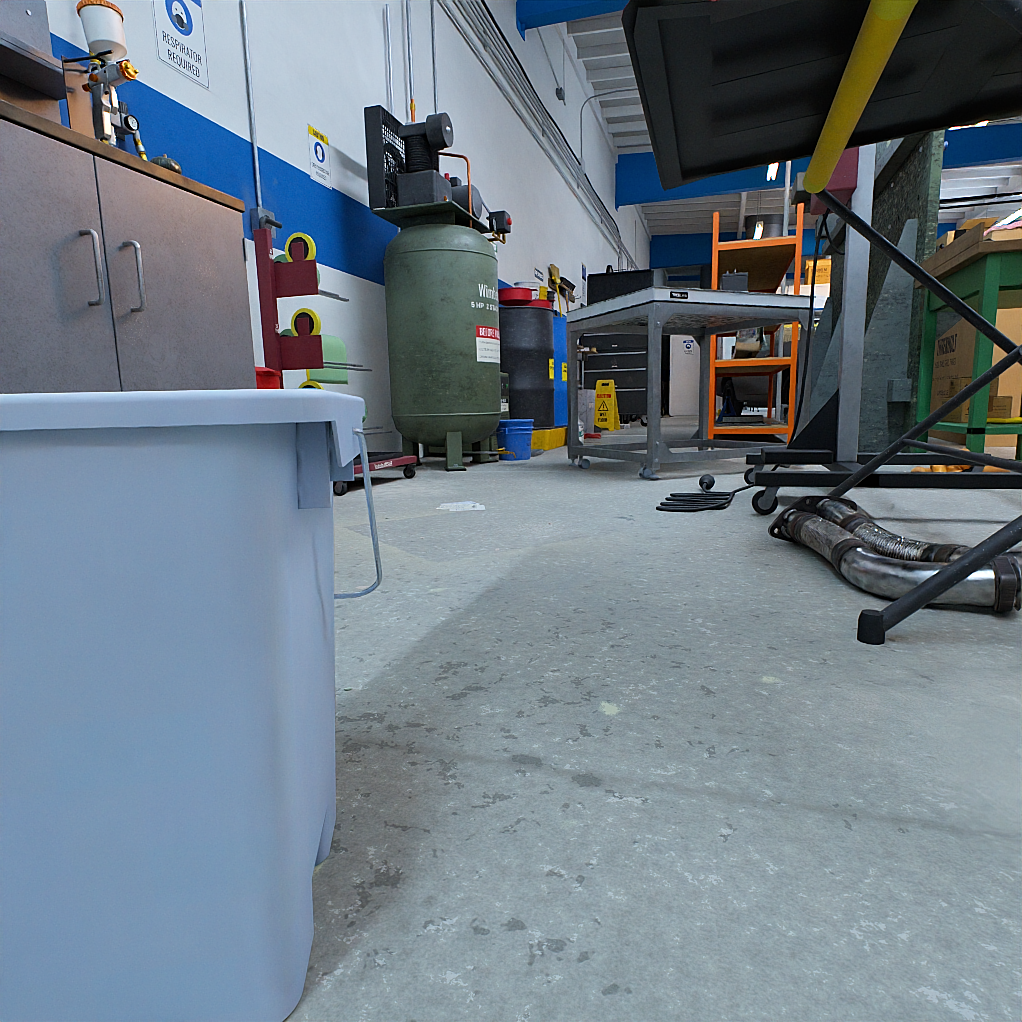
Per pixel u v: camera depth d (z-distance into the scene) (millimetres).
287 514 322
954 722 662
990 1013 350
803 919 416
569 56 8026
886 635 908
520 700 735
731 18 925
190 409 277
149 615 295
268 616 312
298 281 2438
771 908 426
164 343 1543
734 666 814
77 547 285
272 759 325
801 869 460
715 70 1110
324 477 350
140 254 1427
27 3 1810
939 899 430
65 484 279
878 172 3944
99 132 1751
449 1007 361
